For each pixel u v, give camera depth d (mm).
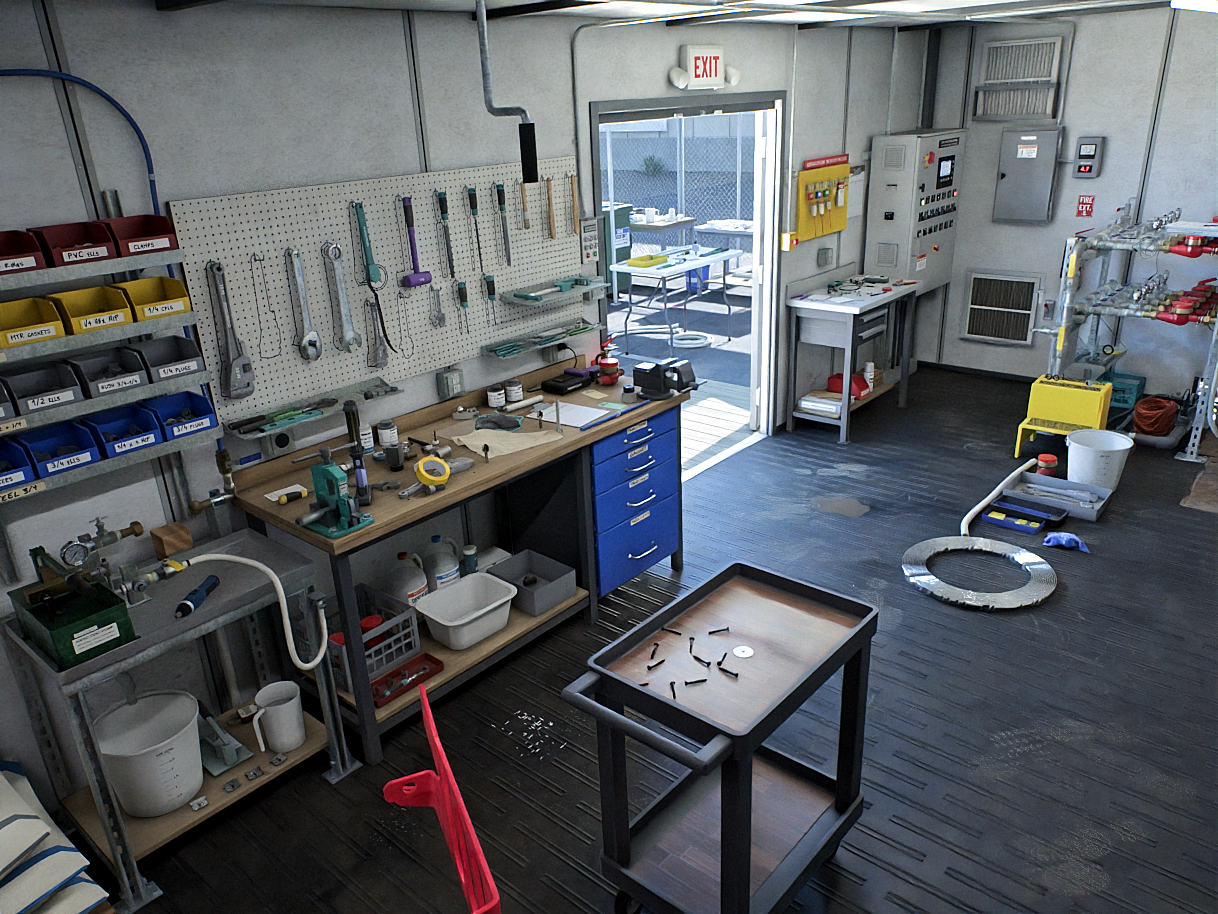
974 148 6473
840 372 6516
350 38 3142
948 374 7006
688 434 6056
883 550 4430
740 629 2403
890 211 6090
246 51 2889
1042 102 6070
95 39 2571
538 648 3782
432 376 3734
